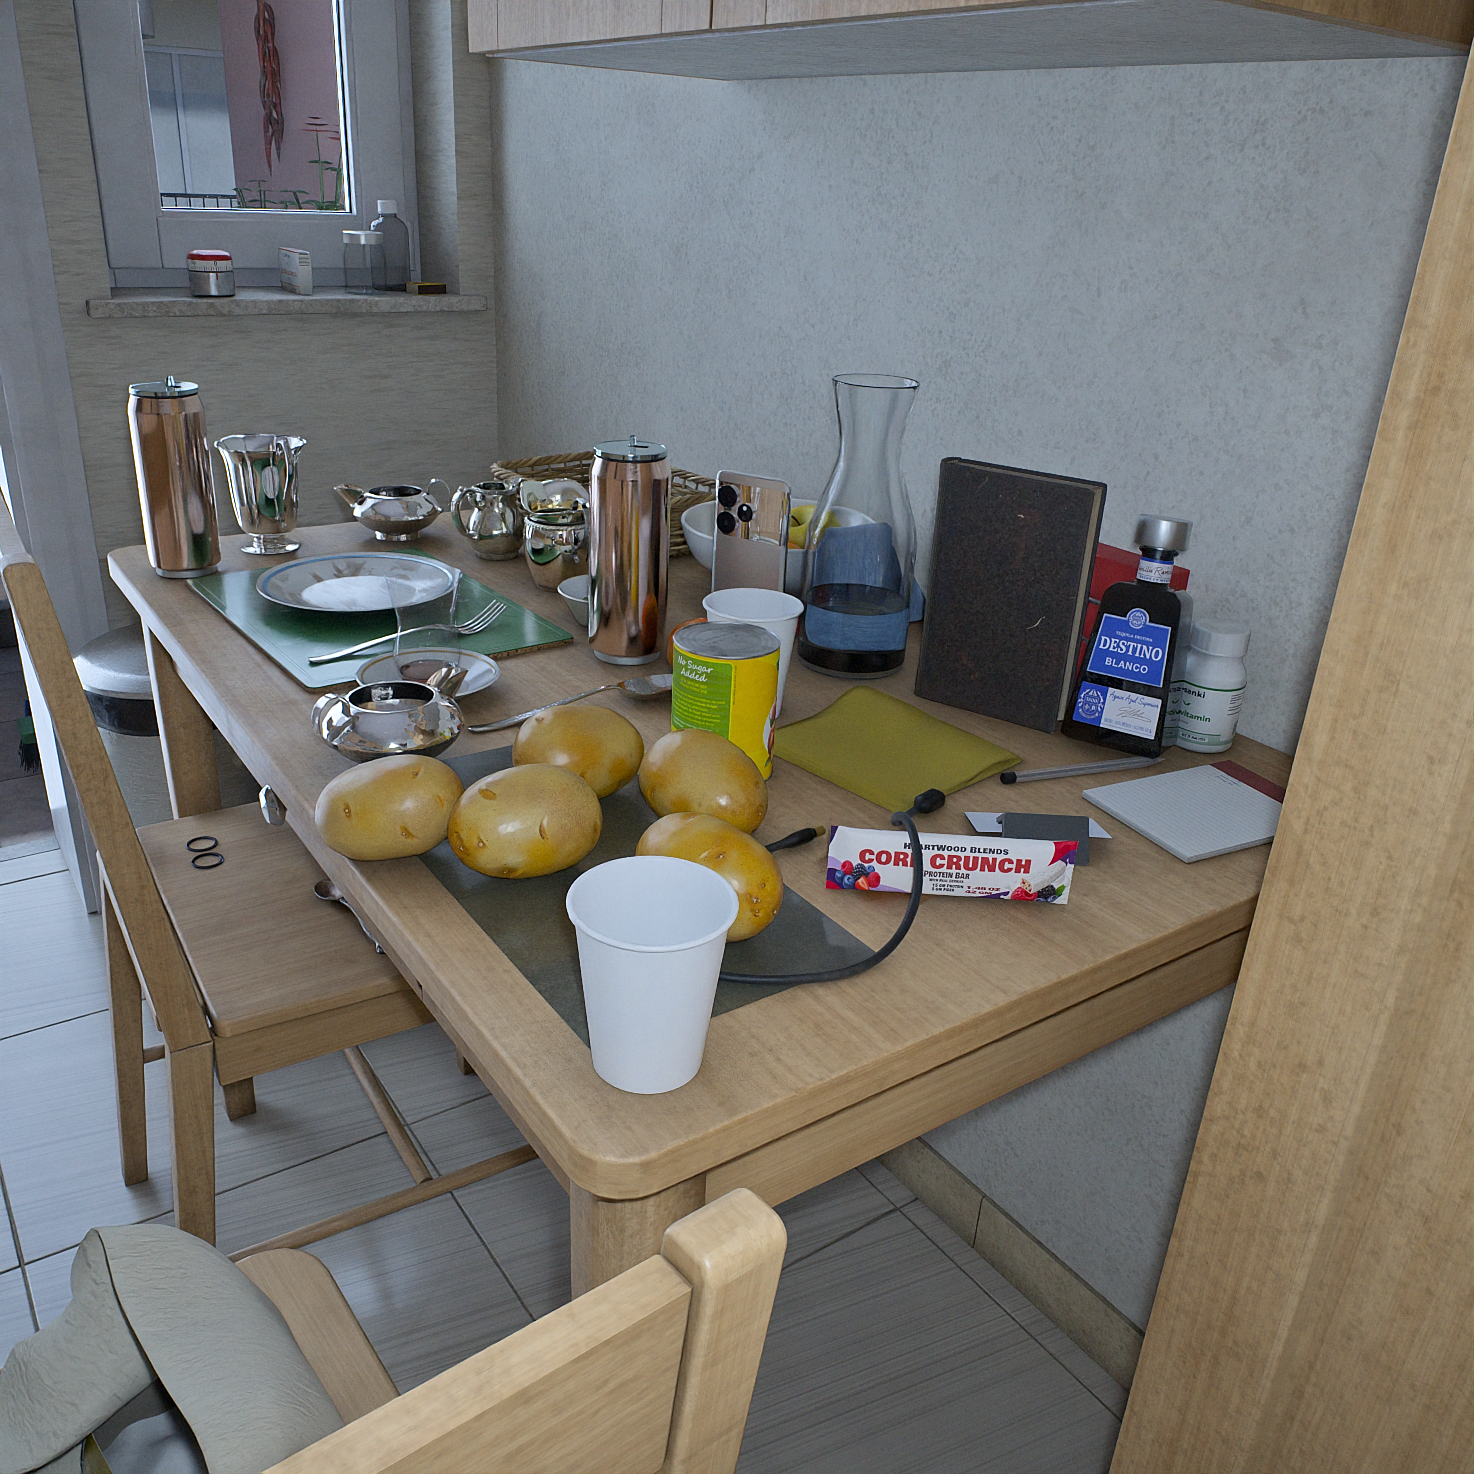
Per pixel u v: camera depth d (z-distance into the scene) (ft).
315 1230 4.115
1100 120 3.506
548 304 6.324
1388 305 2.964
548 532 4.142
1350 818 1.848
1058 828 2.737
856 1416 4.249
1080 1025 2.701
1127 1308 4.347
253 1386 1.897
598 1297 1.139
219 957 3.885
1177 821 2.901
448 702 2.967
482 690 3.453
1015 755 3.184
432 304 6.528
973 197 3.937
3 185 5.347
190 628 3.779
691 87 5.009
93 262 5.681
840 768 3.058
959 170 3.961
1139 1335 4.290
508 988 2.219
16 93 5.269
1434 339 1.618
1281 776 3.204
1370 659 1.775
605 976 1.880
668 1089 1.990
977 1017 2.221
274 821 3.231
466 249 6.621
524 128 6.174
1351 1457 2.070
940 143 4.003
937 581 3.420
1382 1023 1.874
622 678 3.586
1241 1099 2.110
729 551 3.738
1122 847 2.813
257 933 4.015
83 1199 4.939
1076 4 2.359
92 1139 5.240
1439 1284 1.879
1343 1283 2.040
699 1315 1.169
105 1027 5.909
